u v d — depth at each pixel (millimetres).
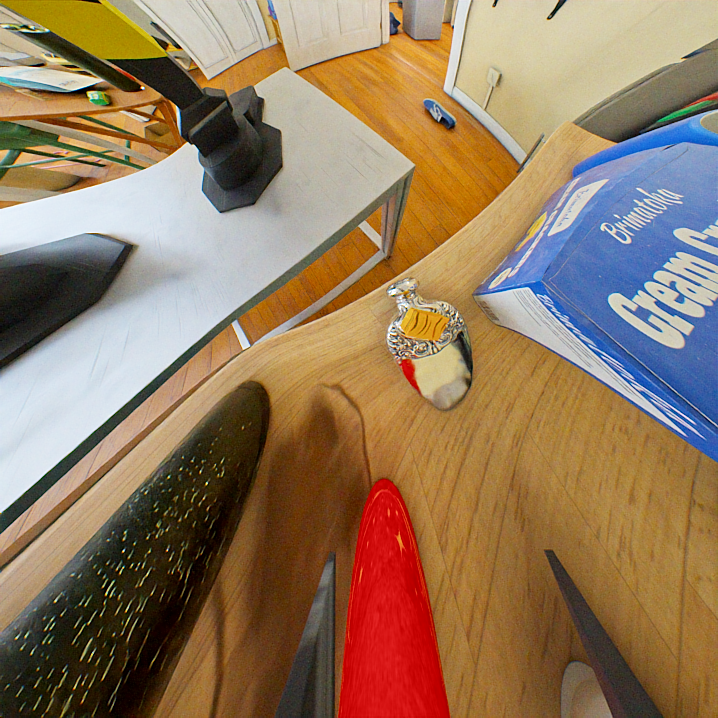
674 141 185
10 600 141
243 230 330
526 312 113
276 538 132
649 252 98
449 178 1253
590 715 108
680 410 76
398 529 120
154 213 345
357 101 1584
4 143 983
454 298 200
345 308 202
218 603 129
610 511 137
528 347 163
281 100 480
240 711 121
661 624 128
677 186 119
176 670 126
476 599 125
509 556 129
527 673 122
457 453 138
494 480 136
